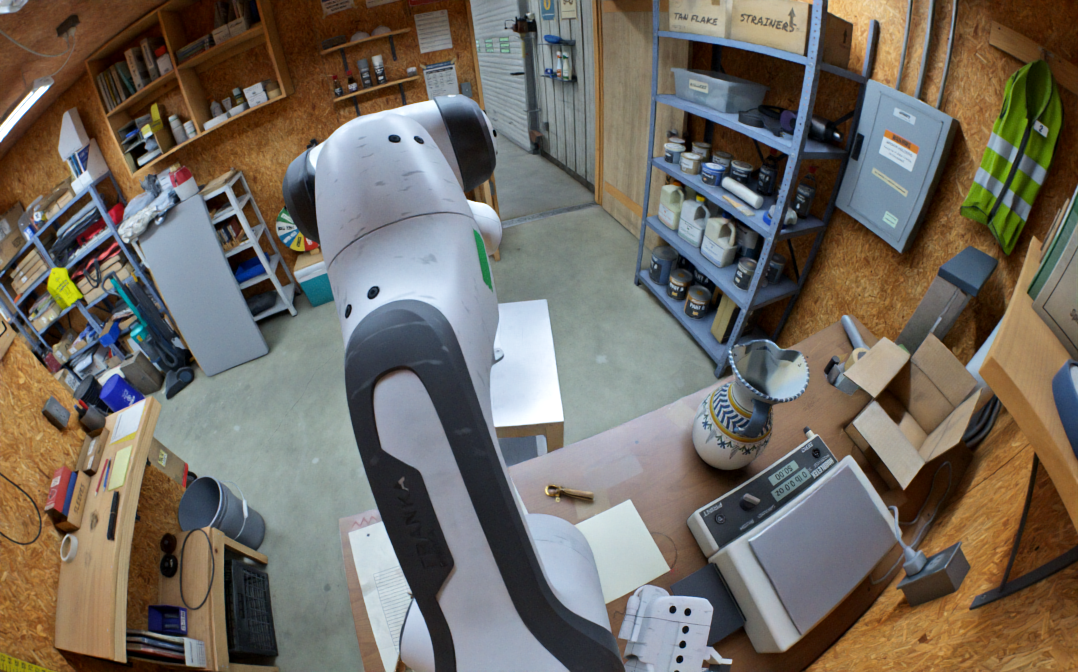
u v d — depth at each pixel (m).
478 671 0.133
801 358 0.488
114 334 1.908
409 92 2.089
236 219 2.199
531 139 4.056
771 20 0.788
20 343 0.530
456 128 0.289
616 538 0.589
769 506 0.523
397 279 0.188
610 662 0.140
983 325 0.647
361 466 1.718
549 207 3.295
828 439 0.641
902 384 0.636
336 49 1.618
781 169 1.418
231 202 1.852
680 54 1.547
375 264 0.194
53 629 0.321
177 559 0.977
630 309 2.280
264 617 1.146
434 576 0.145
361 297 0.191
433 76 2.059
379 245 0.196
